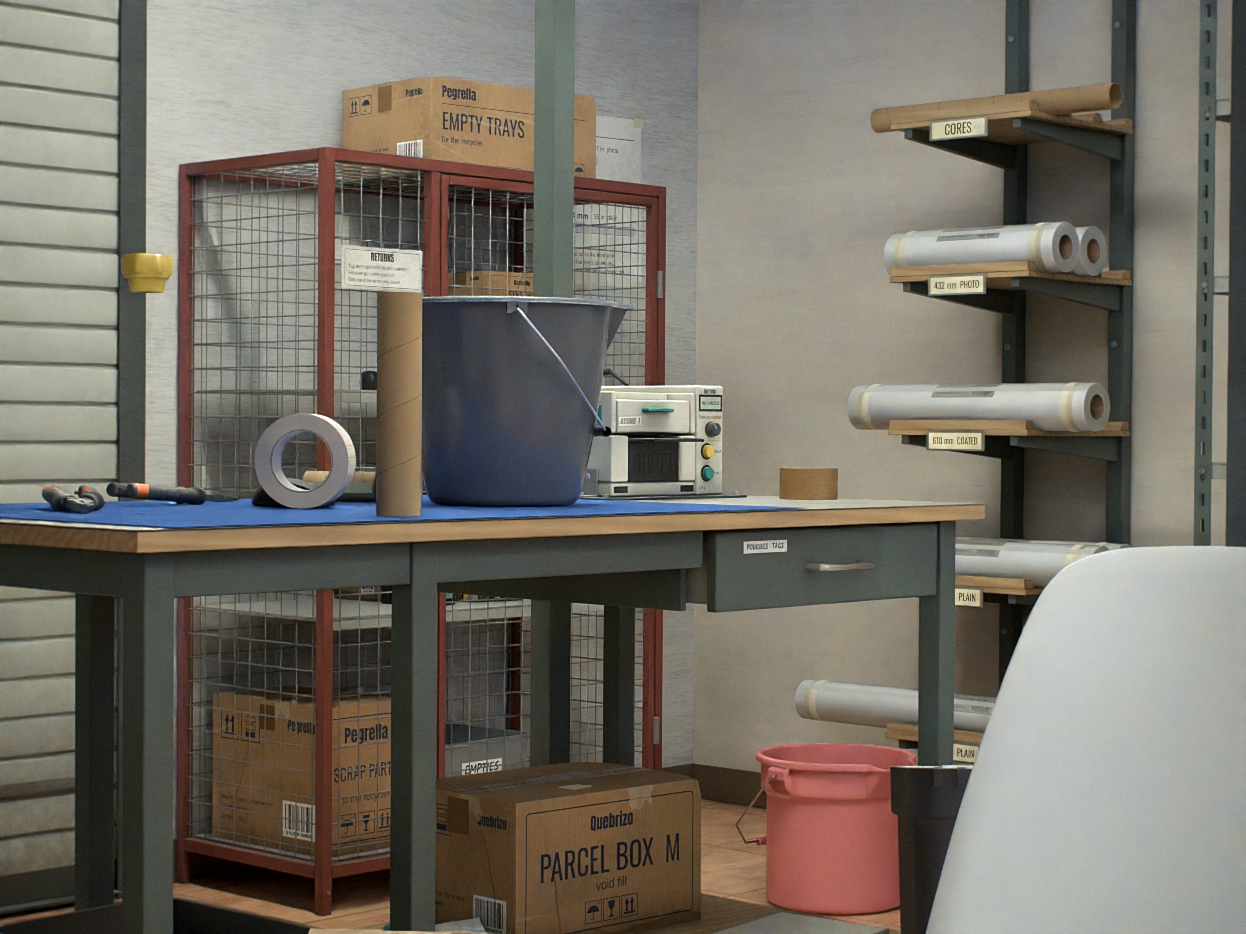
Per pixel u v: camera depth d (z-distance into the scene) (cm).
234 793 479.6
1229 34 502.7
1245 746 175.5
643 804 353.7
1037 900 175.1
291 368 512.3
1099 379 525.5
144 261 269.0
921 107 511.8
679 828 359.1
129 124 472.8
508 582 334.1
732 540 310.1
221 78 497.3
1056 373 533.2
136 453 475.4
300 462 514.6
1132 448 519.8
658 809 355.9
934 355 556.5
